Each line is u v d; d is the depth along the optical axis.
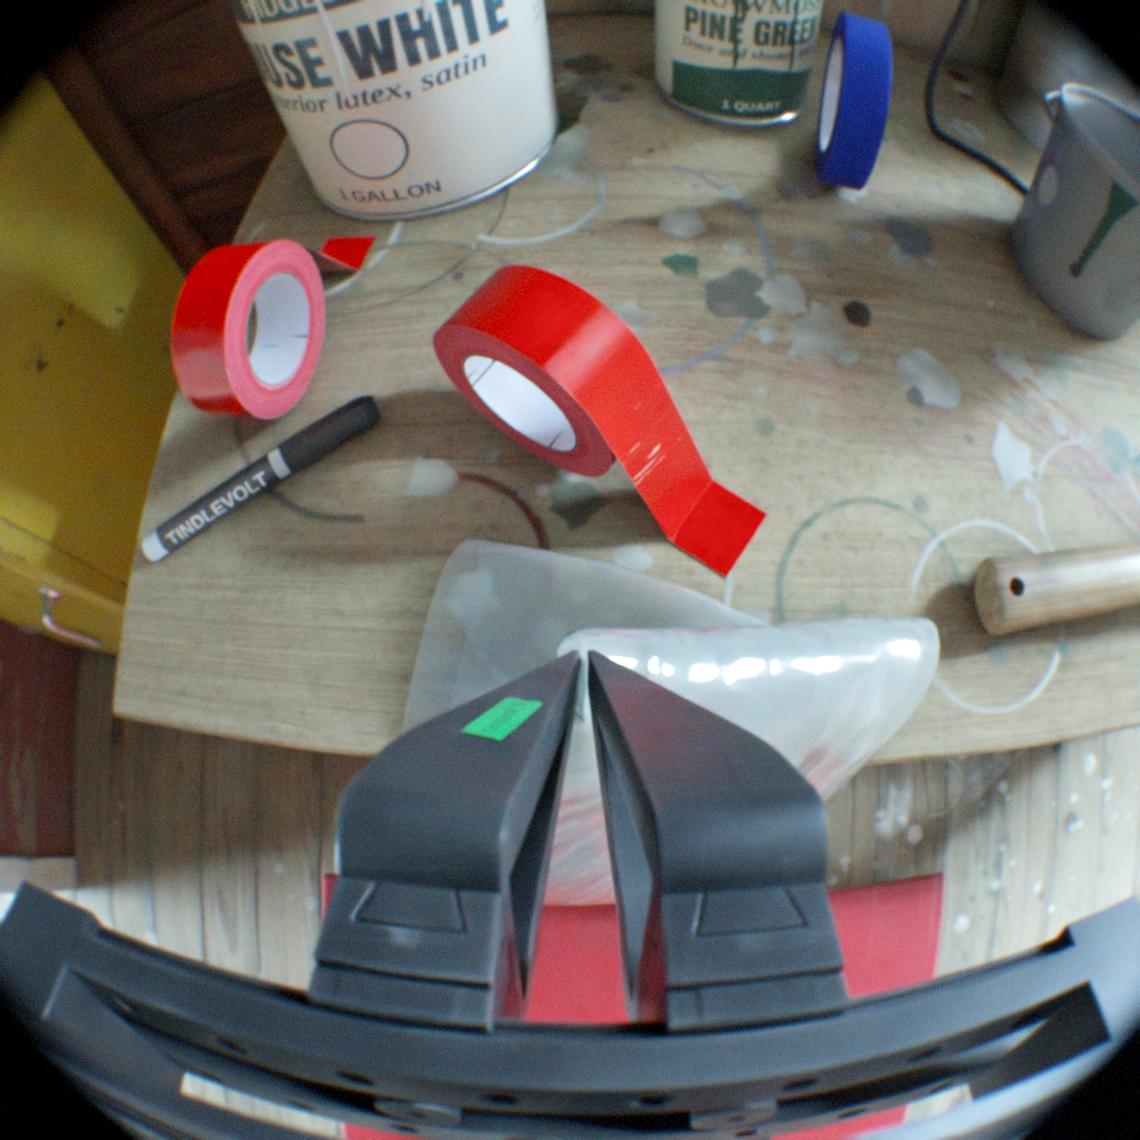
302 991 0.056
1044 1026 0.050
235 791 1.129
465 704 0.103
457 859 0.067
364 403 0.288
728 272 0.317
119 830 1.108
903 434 0.284
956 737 0.242
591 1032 0.055
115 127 0.522
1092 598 0.228
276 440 0.306
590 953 0.377
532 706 0.103
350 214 0.347
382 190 0.320
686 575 0.271
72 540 0.574
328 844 1.092
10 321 0.432
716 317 0.308
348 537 0.287
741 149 0.349
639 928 0.093
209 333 0.237
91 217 0.518
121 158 0.556
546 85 0.313
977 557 0.264
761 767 0.079
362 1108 0.058
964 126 0.359
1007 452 0.277
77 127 0.437
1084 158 0.206
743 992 0.055
